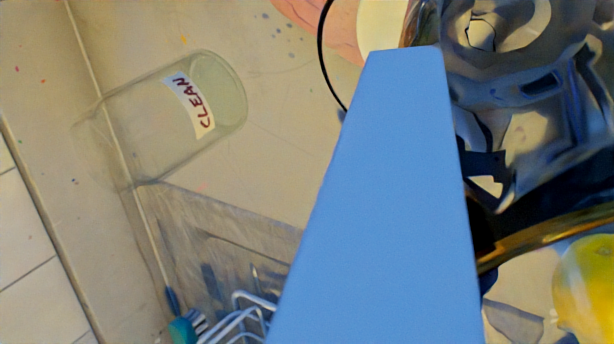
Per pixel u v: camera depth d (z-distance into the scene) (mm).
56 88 609
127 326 743
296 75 448
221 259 666
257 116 500
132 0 529
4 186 606
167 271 751
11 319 642
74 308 698
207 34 488
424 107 59
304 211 523
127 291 732
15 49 571
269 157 517
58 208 639
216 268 684
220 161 566
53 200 633
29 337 663
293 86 456
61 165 631
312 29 381
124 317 737
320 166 481
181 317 740
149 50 550
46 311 672
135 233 722
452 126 54
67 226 652
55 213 638
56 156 625
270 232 566
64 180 638
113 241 701
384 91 65
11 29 564
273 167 520
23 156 599
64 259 667
